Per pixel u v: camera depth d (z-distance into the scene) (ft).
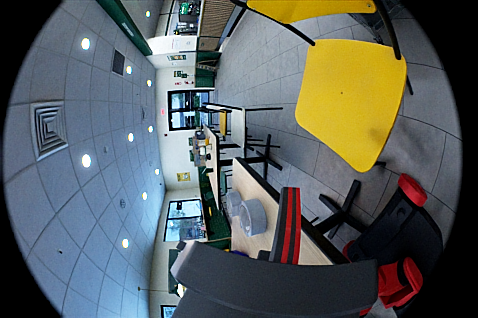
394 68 0.306
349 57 0.733
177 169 20.206
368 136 0.788
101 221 4.195
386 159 1.230
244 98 7.465
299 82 3.203
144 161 12.301
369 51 0.475
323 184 2.844
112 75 5.169
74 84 2.206
